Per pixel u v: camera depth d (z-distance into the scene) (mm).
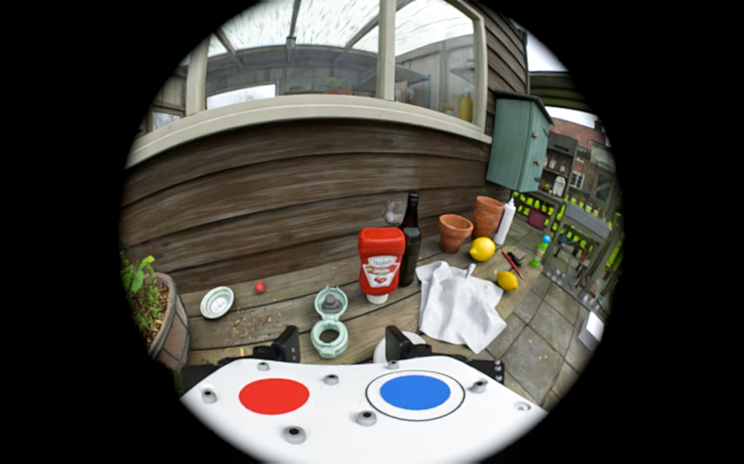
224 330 255
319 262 529
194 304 284
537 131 461
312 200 429
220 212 329
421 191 587
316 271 450
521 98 423
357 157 438
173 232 279
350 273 450
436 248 559
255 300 342
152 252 248
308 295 384
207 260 352
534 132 433
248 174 334
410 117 398
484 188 763
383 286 339
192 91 166
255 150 313
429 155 533
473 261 497
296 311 334
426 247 561
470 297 349
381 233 307
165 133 171
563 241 1430
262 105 268
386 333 122
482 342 264
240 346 243
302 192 410
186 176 248
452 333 290
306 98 302
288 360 81
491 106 533
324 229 485
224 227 354
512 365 707
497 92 491
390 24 255
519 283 396
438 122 438
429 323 311
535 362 660
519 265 453
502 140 574
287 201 401
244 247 397
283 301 360
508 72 479
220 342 229
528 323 962
